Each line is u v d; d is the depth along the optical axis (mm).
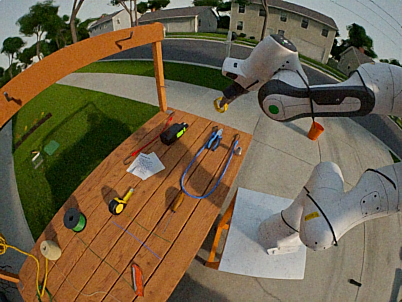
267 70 300
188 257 450
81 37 33994
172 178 667
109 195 589
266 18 7983
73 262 363
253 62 308
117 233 484
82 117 2532
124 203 545
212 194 621
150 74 3945
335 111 194
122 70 4479
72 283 301
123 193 603
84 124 2335
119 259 418
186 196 611
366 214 157
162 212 560
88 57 375
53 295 223
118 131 2173
